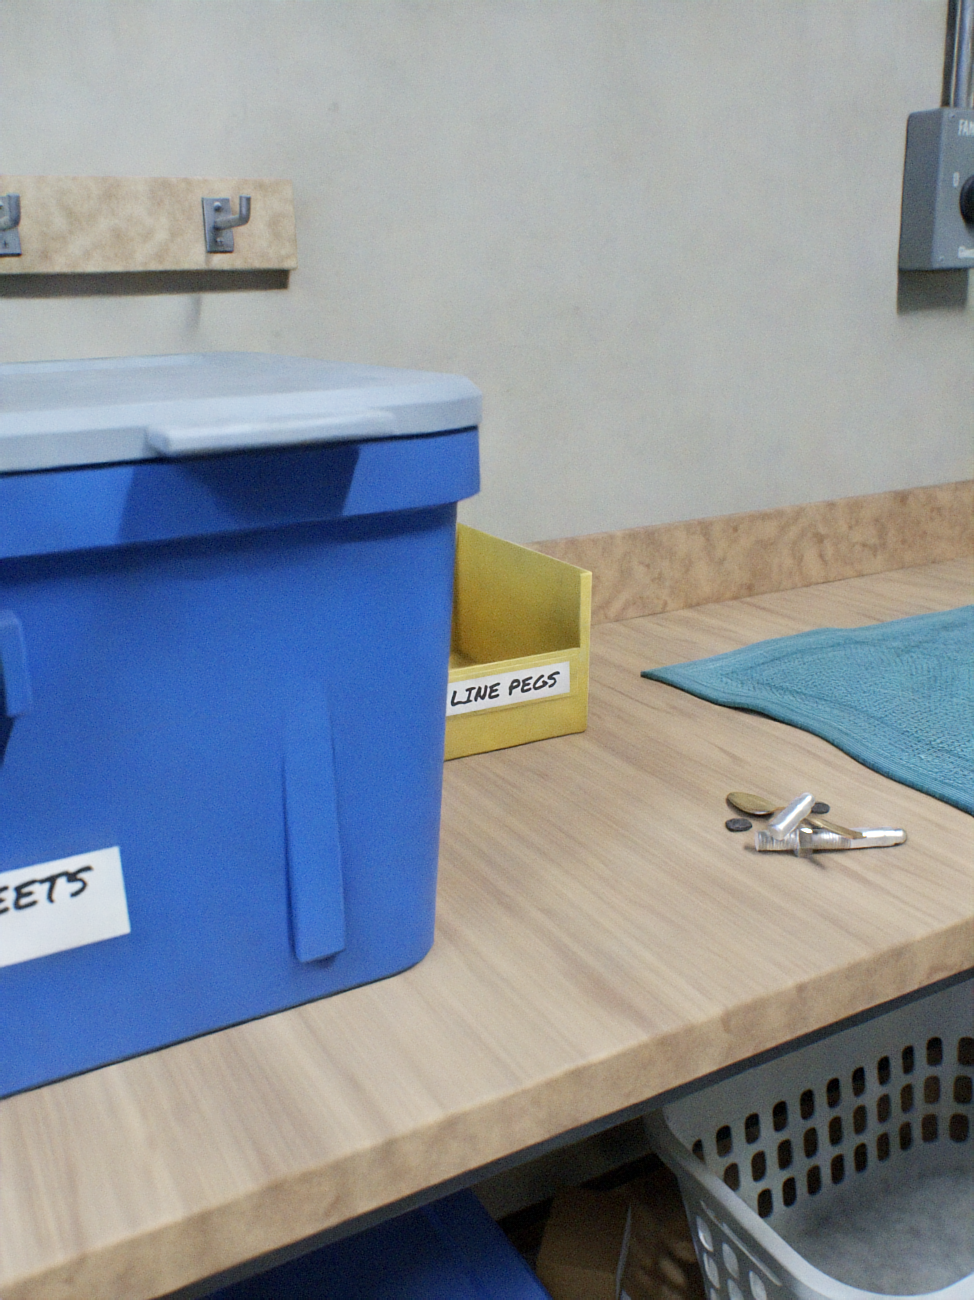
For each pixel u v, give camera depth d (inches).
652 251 45.83
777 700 37.27
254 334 39.32
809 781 32.15
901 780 31.78
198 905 20.90
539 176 42.83
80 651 18.54
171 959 20.96
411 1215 38.09
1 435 16.69
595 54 42.74
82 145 35.55
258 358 28.56
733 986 22.99
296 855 21.30
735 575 50.00
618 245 45.05
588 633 35.14
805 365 50.78
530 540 46.31
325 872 21.67
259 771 20.67
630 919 25.49
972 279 54.24
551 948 24.48
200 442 16.89
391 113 39.74
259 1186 18.28
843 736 34.64
